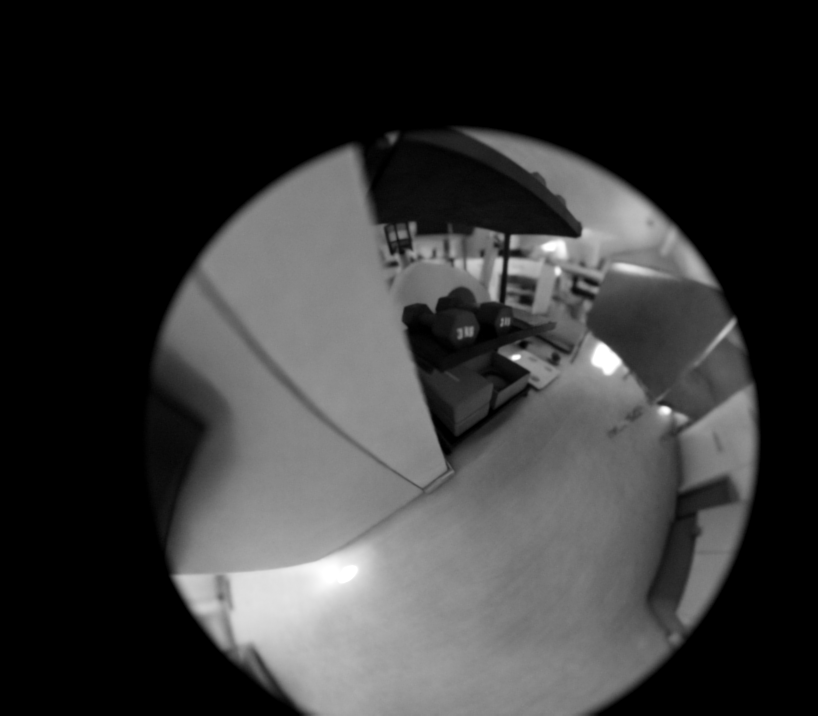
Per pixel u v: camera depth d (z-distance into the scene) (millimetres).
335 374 86
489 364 652
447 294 480
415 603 285
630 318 242
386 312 78
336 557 352
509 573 316
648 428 471
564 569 286
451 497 454
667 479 301
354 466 172
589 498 384
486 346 235
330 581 300
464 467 501
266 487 86
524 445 520
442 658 170
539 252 1067
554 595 248
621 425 416
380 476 231
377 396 127
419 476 334
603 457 448
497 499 436
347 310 61
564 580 267
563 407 595
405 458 239
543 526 372
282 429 78
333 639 165
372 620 240
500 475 474
